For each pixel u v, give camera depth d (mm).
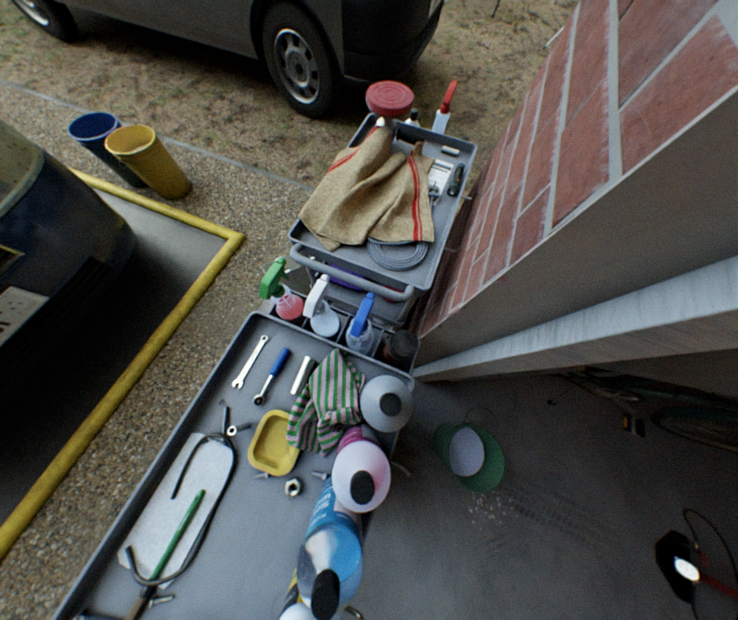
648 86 199
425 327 762
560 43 515
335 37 1532
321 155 1938
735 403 801
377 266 622
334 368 491
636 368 354
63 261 964
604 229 225
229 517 414
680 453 1203
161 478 431
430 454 1157
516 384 1301
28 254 867
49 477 1031
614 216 211
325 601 215
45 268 919
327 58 1660
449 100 717
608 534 1066
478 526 1058
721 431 1251
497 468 943
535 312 388
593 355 337
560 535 1058
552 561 1022
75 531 1001
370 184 659
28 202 847
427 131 795
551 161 328
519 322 436
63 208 937
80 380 1219
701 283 216
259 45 1799
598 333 297
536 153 395
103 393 1200
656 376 352
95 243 1060
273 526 412
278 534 408
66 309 1044
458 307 486
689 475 1167
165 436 1146
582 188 231
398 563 1000
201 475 433
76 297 1066
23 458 1084
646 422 1253
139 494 402
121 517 383
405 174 713
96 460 1100
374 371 519
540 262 291
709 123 144
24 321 900
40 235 885
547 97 457
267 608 373
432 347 802
